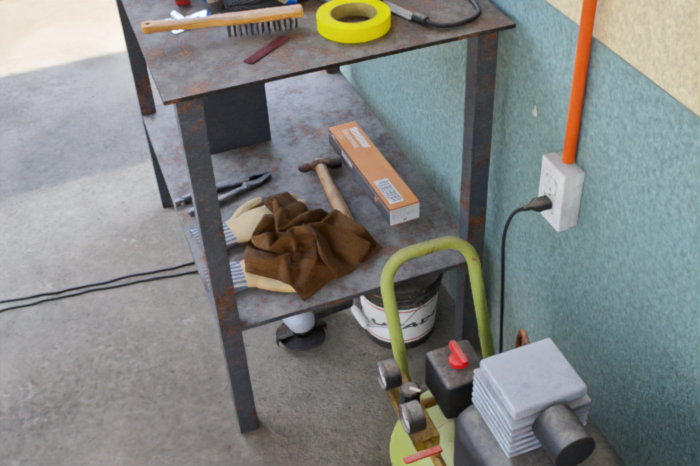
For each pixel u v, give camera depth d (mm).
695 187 1145
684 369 1278
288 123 2228
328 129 2124
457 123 1841
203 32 1479
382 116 2301
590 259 1458
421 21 1456
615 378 1482
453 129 1870
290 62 1384
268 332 2093
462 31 1441
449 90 1836
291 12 1447
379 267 1789
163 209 2486
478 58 1495
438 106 1916
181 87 1338
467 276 1821
